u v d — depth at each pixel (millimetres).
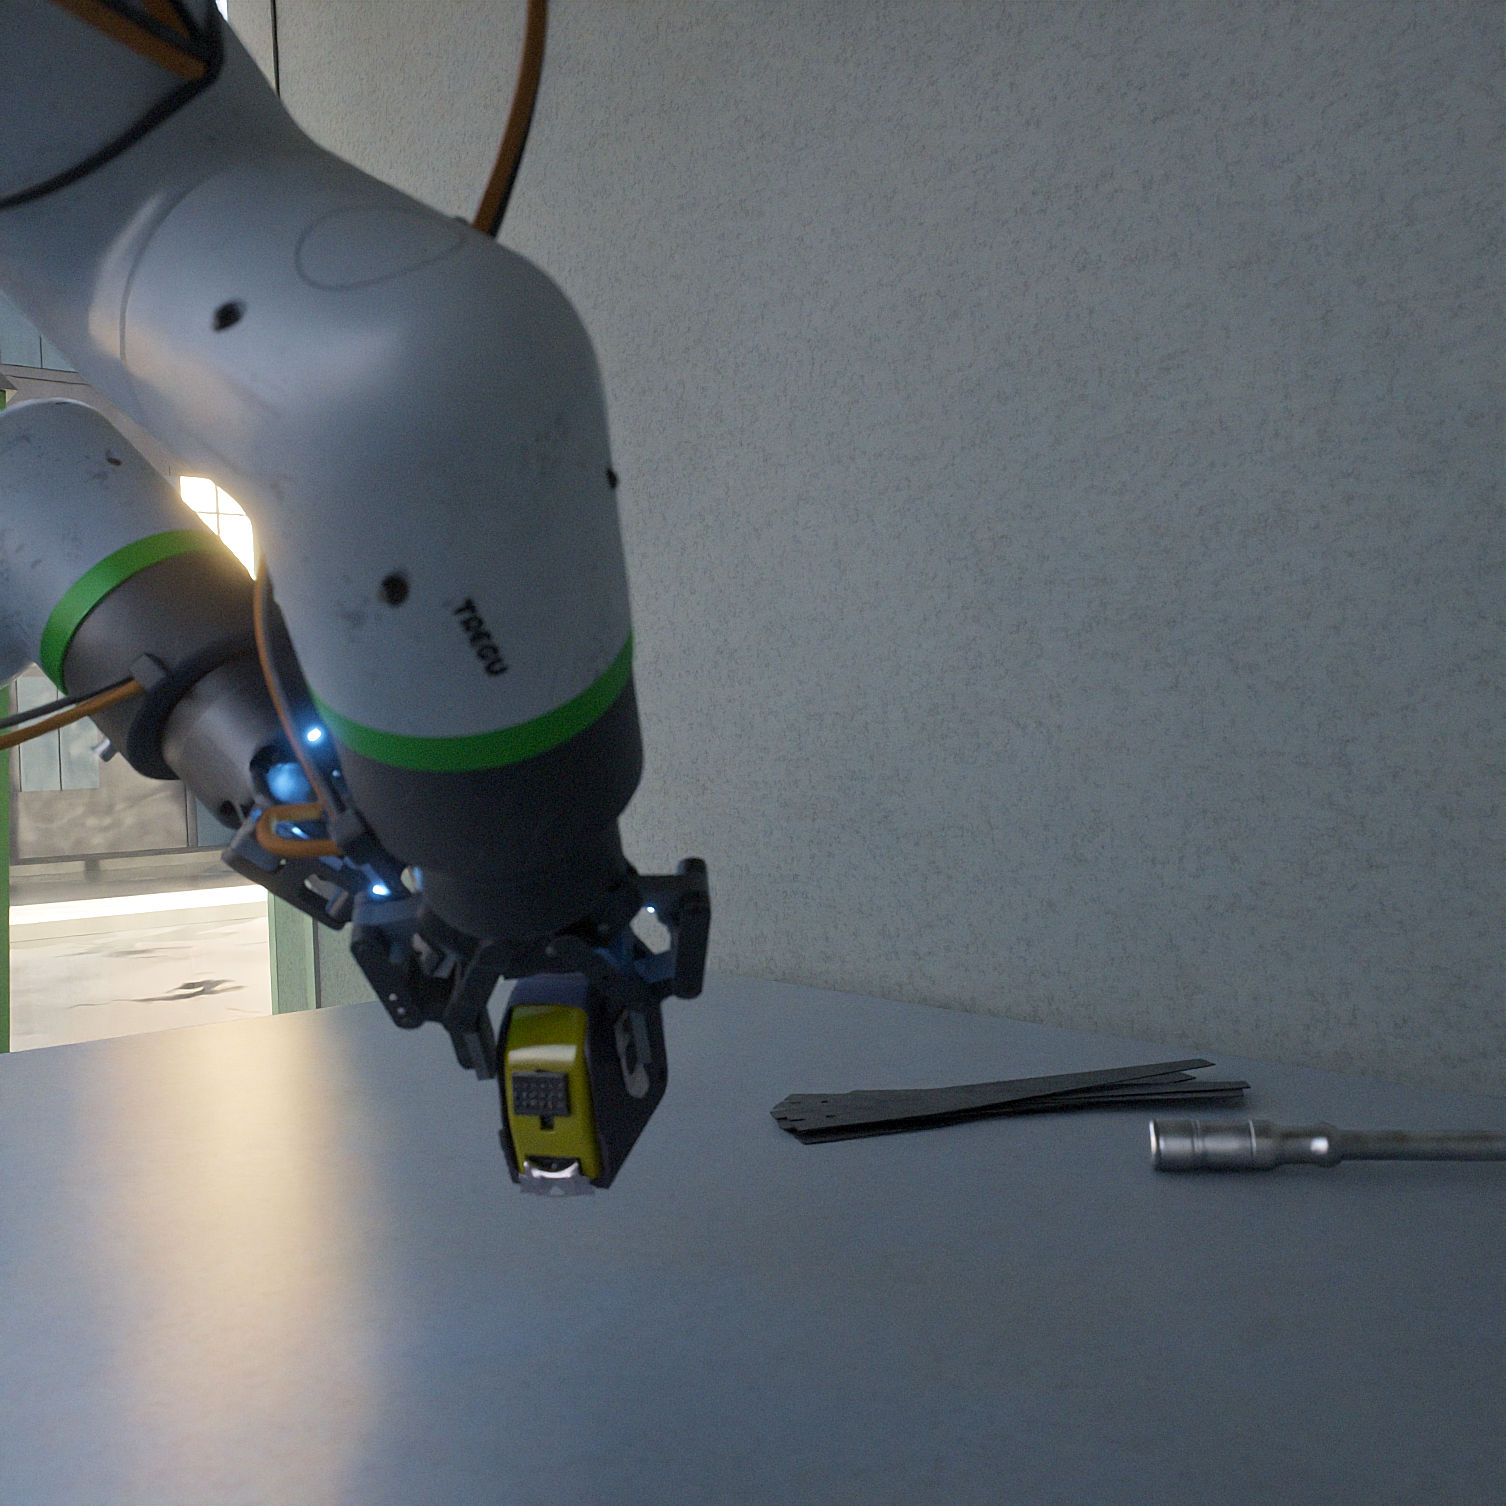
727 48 1732
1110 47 1292
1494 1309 612
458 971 586
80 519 682
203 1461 525
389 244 379
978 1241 719
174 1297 692
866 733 1578
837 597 1608
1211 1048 1244
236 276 388
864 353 1560
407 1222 789
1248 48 1184
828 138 1594
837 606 1609
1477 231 1045
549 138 2066
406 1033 1352
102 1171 921
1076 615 1343
